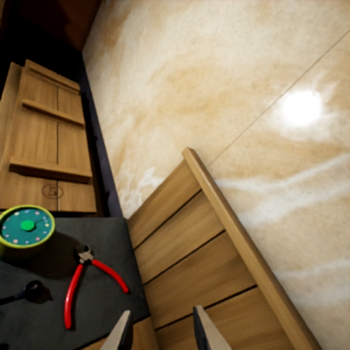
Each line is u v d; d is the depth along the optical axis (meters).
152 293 0.437
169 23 0.590
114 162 0.709
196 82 0.461
